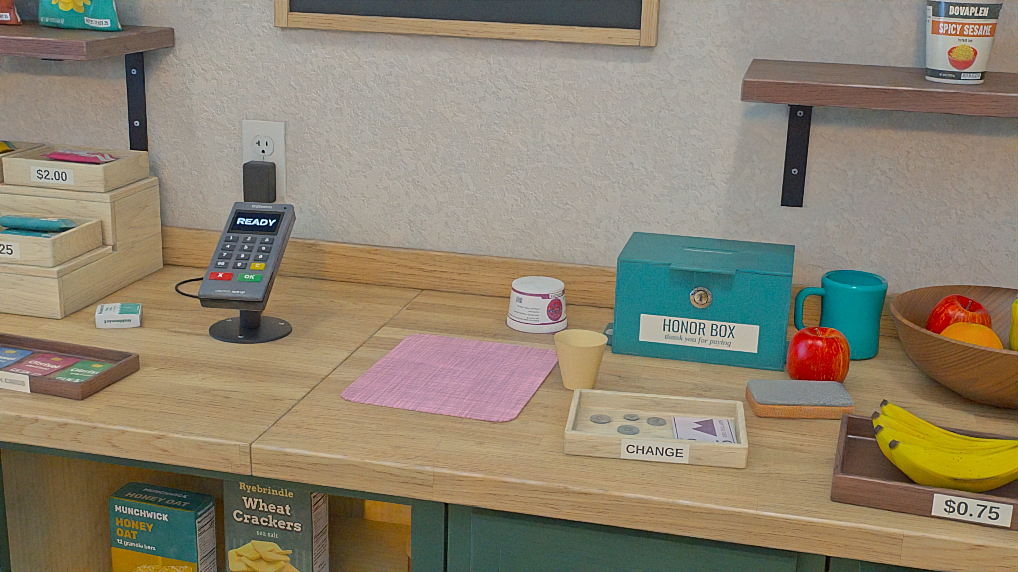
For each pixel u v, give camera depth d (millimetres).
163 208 1951
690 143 1727
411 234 1862
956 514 1173
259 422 1355
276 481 1371
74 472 1681
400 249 1855
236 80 1864
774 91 1441
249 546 1717
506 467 1262
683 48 1696
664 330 1585
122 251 1814
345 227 1885
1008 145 1629
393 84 1807
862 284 1653
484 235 1835
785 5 1649
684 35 1691
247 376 1490
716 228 1750
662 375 1537
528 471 1255
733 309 1557
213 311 1730
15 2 1918
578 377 1468
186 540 1700
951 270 1688
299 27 1794
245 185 1867
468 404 1419
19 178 1801
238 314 1721
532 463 1274
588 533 1280
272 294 1817
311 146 1864
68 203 1785
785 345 1553
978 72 1448
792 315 1739
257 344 1602
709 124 1714
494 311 1770
